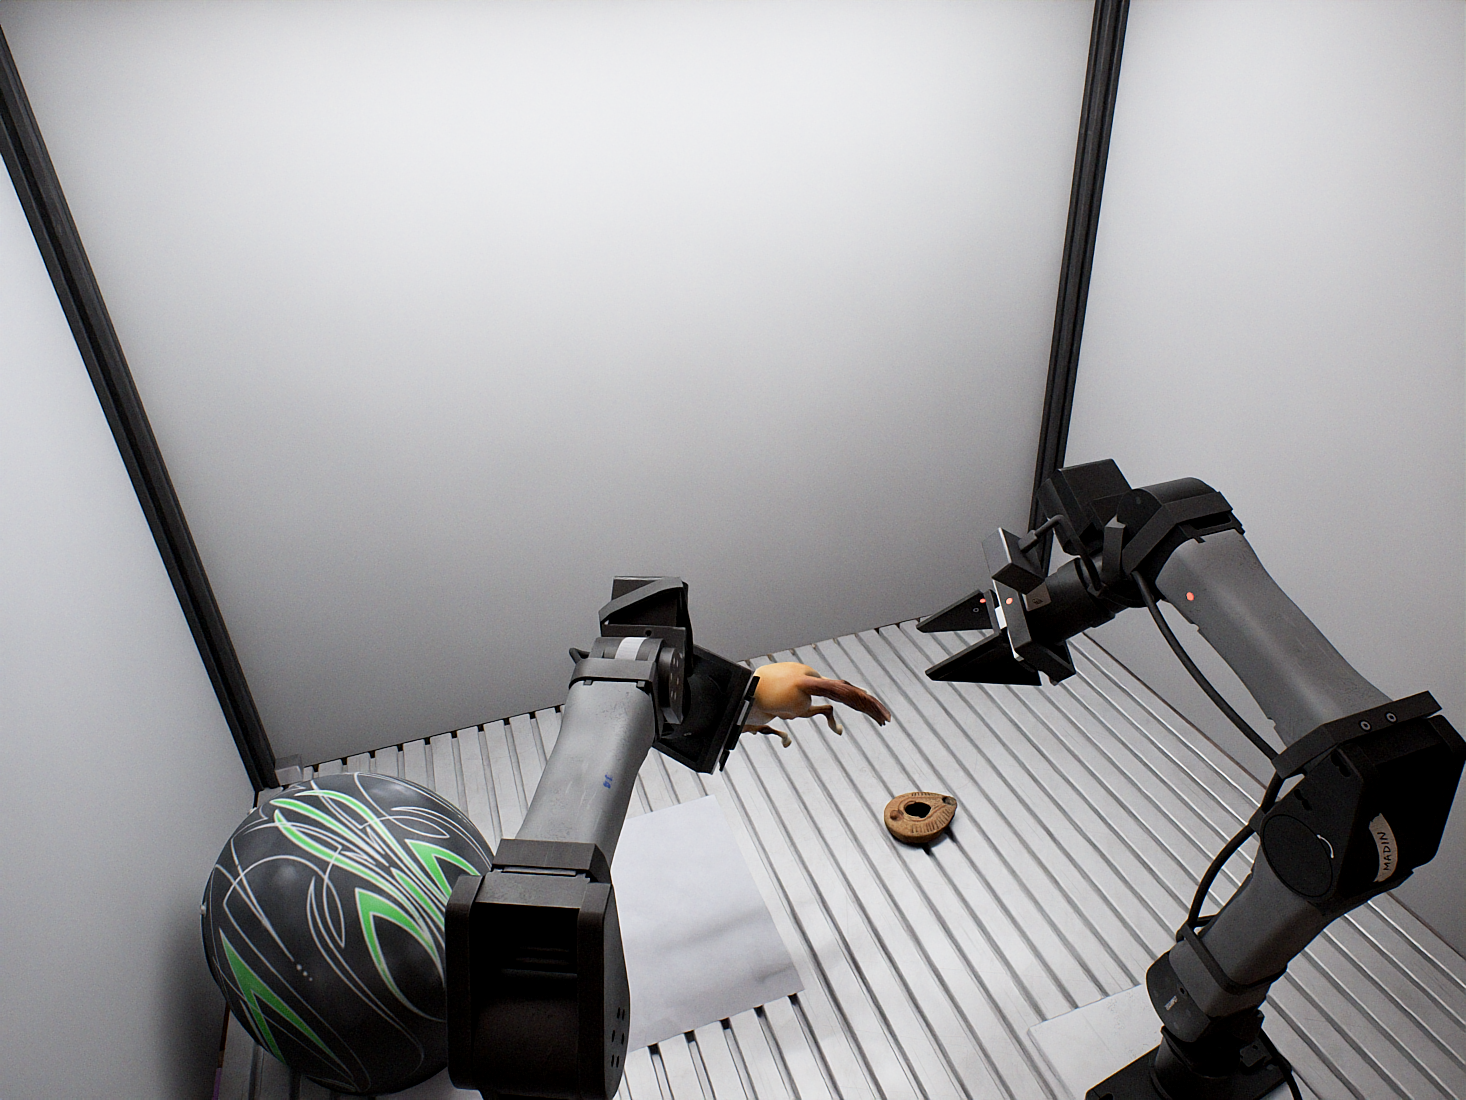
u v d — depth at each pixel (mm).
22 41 852
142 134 912
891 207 1200
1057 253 1312
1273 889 670
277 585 1162
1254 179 1032
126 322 980
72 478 871
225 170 948
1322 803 598
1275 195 1012
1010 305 1326
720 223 1137
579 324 1137
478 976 542
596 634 1350
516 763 1299
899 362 1309
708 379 1226
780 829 1177
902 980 984
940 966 989
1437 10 823
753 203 1140
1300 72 956
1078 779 1214
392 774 1273
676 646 747
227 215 966
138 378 1008
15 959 618
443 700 1316
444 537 1206
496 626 1290
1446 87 829
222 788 1120
